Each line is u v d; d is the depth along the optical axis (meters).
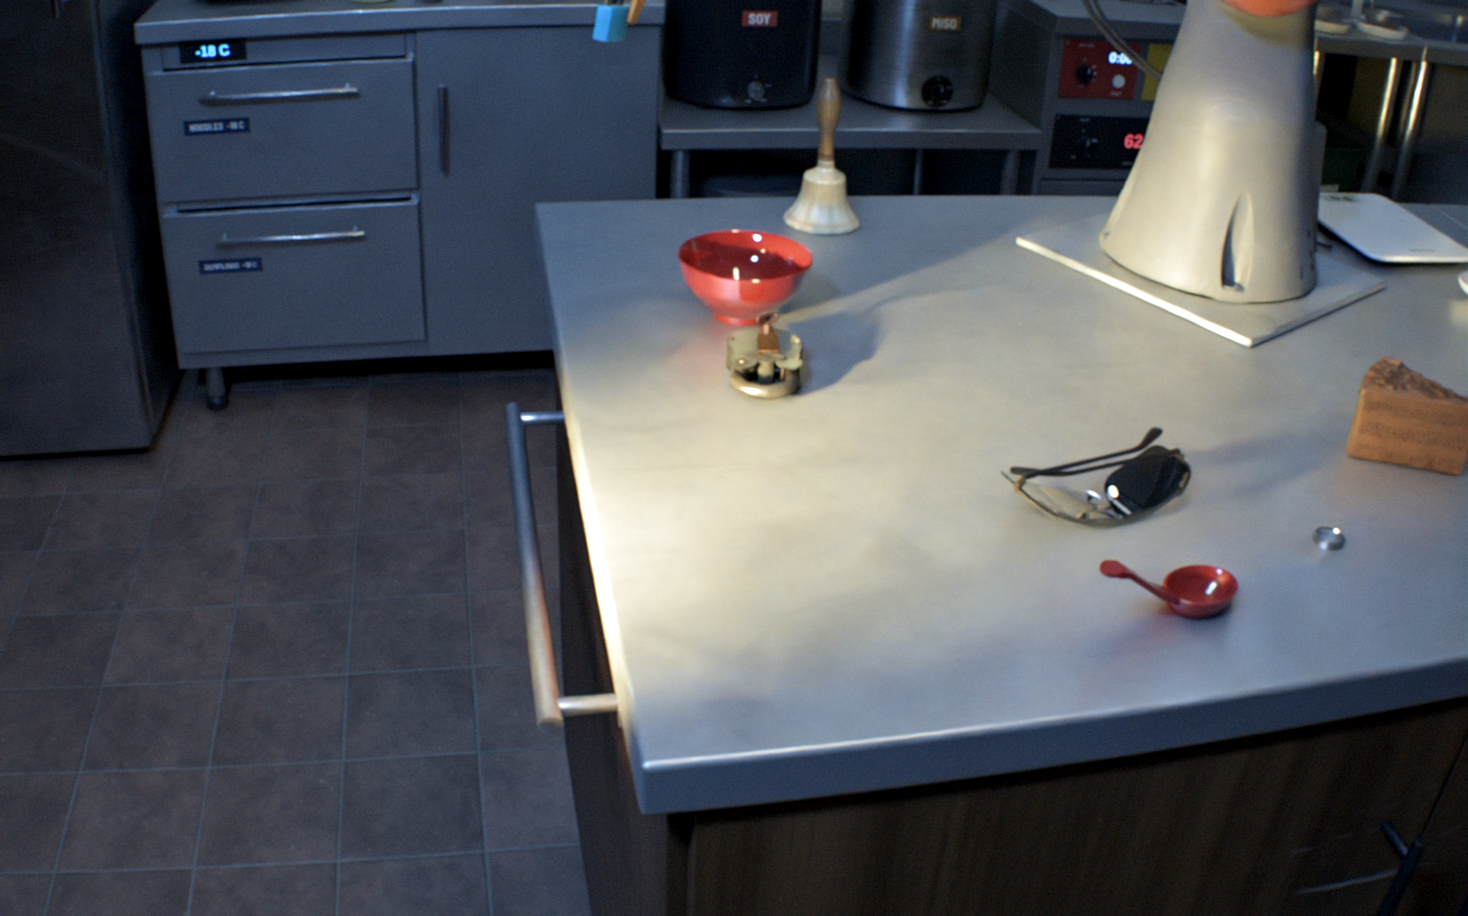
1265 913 0.935
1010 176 2.819
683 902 0.817
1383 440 1.044
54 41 2.115
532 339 2.773
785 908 0.810
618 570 0.873
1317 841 0.904
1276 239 1.304
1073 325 1.257
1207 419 1.105
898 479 0.993
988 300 1.297
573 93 2.540
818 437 1.041
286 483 2.525
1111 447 1.053
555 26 2.469
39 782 1.770
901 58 2.744
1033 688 0.788
